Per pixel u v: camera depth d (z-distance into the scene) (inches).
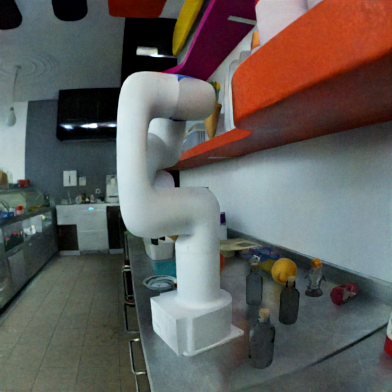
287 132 26.56
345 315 18.38
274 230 40.00
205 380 12.79
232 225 56.12
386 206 20.14
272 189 40.33
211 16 37.98
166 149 21.34
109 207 184.07
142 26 105.92
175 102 16.49
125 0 79.99
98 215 181.00
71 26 97.41
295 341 16.05
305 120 15.69
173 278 29.12
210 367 14.08
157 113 16.52
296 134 27.85
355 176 23.98
